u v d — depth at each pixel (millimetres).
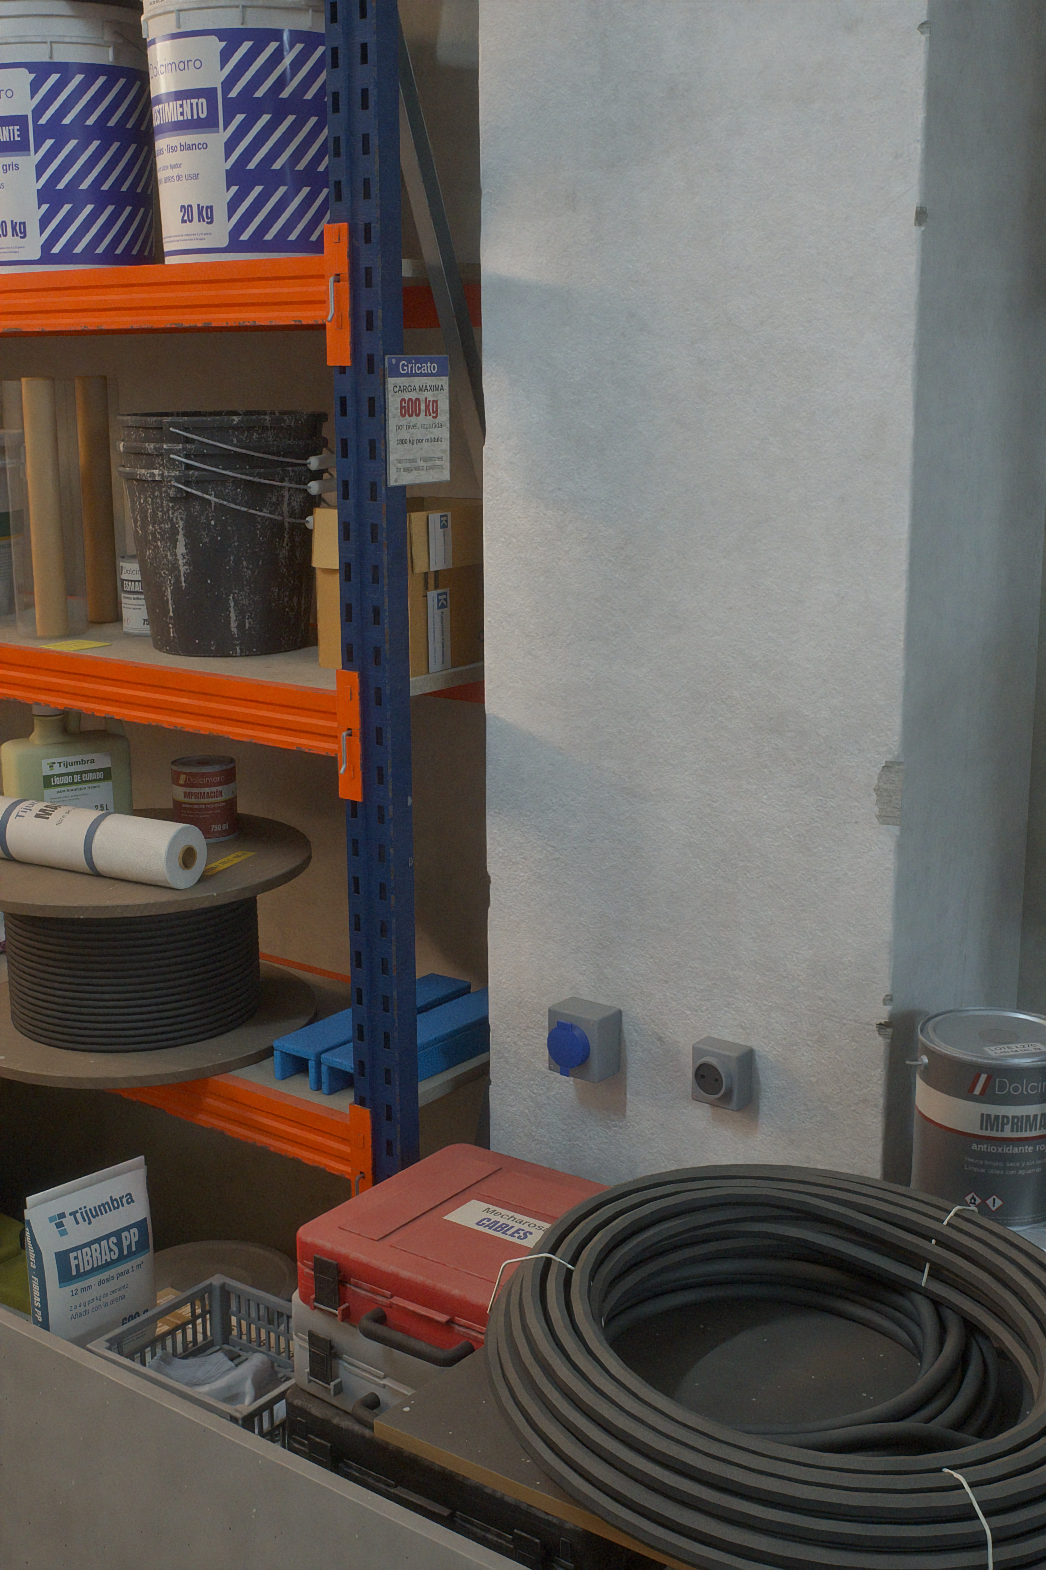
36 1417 2317
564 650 2274
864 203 1922
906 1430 1559
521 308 2218
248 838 2841
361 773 2301
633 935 2290
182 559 2563
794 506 2040
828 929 2115
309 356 2944
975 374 2036
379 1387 2083
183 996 2655
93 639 2782
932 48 1855
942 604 2047
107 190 2616
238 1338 2531
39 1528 2317
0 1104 3883
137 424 2530
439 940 3006
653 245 2088
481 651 2556
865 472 1979
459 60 2656
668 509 2143
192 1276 3073
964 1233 1754
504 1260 2042
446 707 2903
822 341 1981
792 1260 1894
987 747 2201
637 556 2182
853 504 1995
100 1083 2561
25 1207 3898
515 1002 2432
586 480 2206
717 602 2125
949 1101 1913
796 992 2158
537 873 2367
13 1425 2346
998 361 2080
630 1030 2321
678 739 2194
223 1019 2714
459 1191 2213
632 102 2070
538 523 2262
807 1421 1690
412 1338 1985
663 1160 2327
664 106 2046
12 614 3060
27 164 2577
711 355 2069
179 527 2548
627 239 2108
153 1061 2612
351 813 2331
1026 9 2019
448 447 2272
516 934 2409
